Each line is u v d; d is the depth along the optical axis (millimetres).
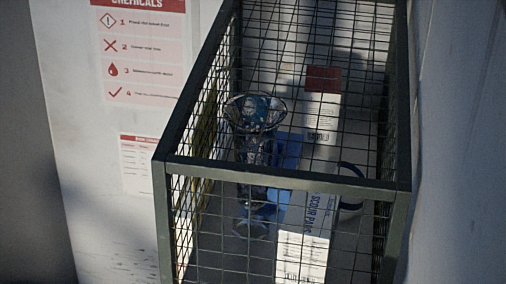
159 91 2275
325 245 1467
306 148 1966
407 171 1290
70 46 2234
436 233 1040
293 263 1520
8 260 3092
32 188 2795
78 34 2202
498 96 730
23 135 2637
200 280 1570
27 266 3091
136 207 2600
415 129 1498
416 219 1298
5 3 2308
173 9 2092
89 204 2635
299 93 2190
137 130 2387
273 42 2101
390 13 1981
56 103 2380
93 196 2607
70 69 2287
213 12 2077
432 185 1144
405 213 1272
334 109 1907
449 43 1133
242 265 1610
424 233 1168
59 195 2790
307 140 1979
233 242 1668
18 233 2971
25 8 2307
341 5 1993
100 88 2308
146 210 2600
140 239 2697
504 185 660
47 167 2712
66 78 2311
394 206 1267
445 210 985
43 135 2619
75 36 2209
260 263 1616
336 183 1260
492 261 669
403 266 1409
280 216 1743
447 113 1073
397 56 1628
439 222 1025
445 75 1140
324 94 1884
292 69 2144
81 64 2268
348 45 2064
